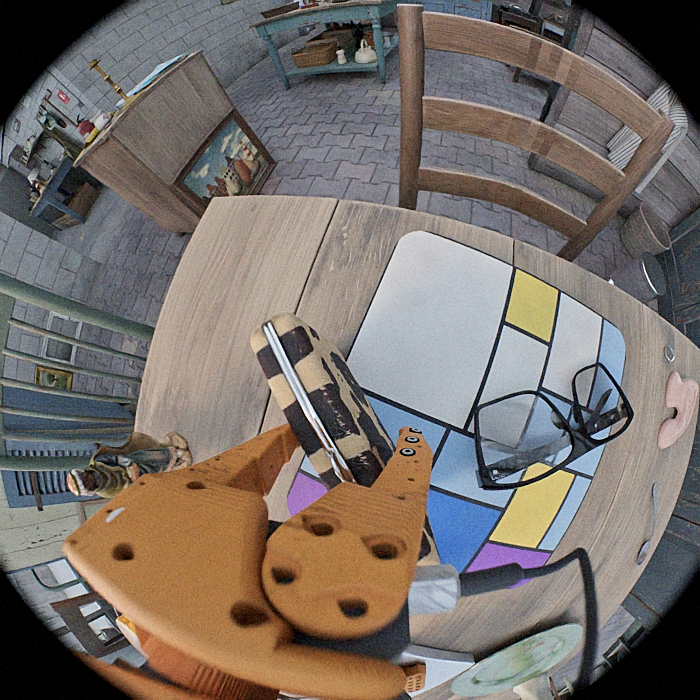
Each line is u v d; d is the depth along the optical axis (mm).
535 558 126
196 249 228
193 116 621
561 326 156
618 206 190
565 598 105
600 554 109
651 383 129
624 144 374
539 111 1015
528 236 907
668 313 610
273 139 1257
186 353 208
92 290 1394
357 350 179
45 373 1028
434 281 178
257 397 190
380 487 58
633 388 135
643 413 128
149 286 1214
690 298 427
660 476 105
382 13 621
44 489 338
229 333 203
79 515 500
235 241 219
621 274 666
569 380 149
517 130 205
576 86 94
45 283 920
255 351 96
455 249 179
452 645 118
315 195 1102
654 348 133
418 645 125
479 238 182
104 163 483
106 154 435
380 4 534
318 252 206
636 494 112
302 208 212
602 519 119
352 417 91
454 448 157
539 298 162
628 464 123
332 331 188
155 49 615
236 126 848
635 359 138
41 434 383
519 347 160
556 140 183
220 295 211
